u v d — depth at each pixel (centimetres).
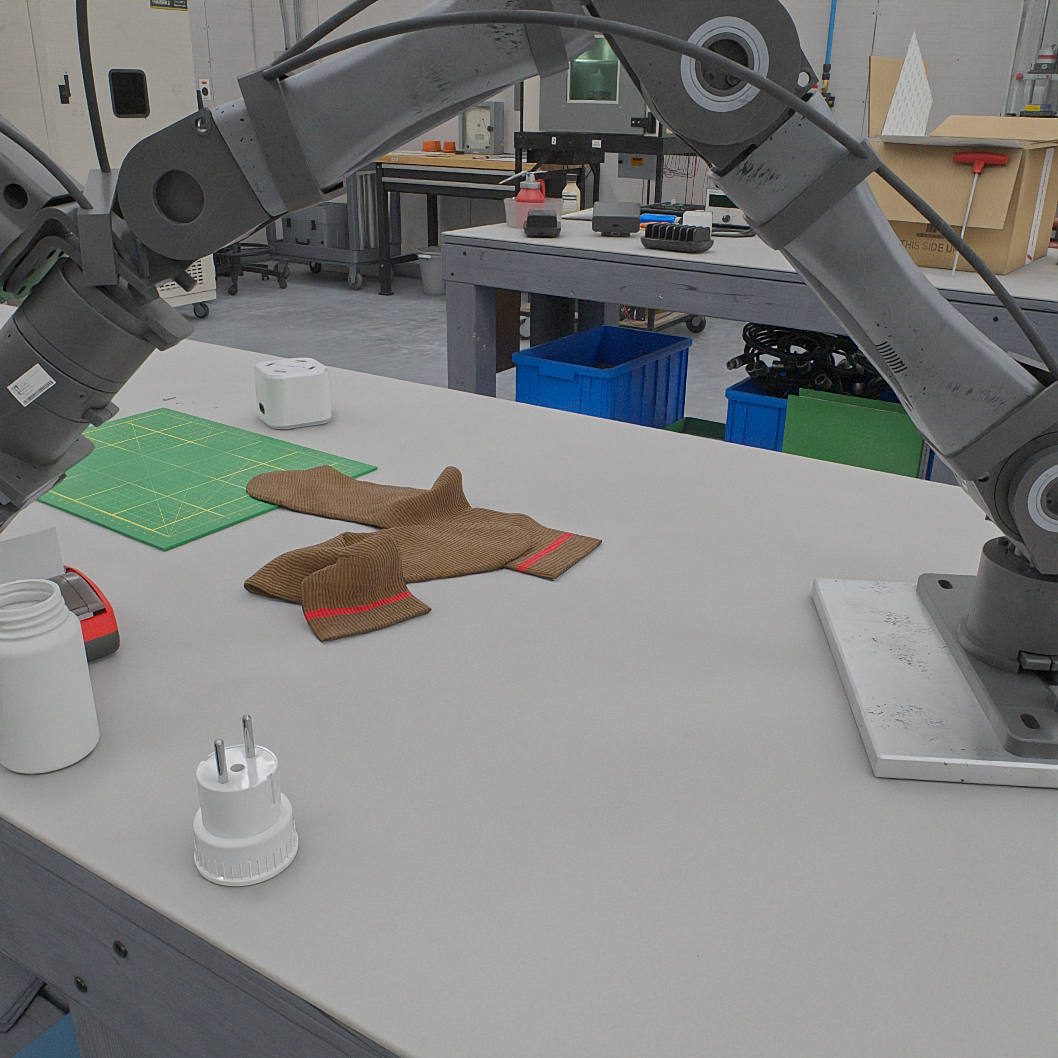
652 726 54.5
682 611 66.6
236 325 557.0
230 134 46.3
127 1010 47.6
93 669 58.9
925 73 224.5
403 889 43.1
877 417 207.2
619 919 41.7
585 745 52.8
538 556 73.2
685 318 519.6
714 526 79.8
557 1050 35.9
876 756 50.4
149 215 48.1
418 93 45.4
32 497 52.8
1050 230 220.3
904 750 50.4
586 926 41.3
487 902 42.5
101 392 52.6
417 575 70.1
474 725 54.3
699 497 85.5
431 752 52.1
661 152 458.1
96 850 45.0
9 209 48.7
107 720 54.2
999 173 189.4
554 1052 35.8
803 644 62.9
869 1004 37.9
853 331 50.2
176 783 49.4
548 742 53.0
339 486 85.3
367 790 49.1
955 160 192.3
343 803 48.2
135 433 98.1
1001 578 54.9
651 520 80.8
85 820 46.8
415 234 691.9
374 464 91.8
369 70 45.1
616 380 249.0
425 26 39.2
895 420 205.3
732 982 38.8
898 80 211.7
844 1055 35.9
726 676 59.3
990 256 196.5
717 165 46.4
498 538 74.9
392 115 45.8
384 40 44.7
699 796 49.1
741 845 45.9
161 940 43.6
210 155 47.0
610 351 292.7
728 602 67.9
